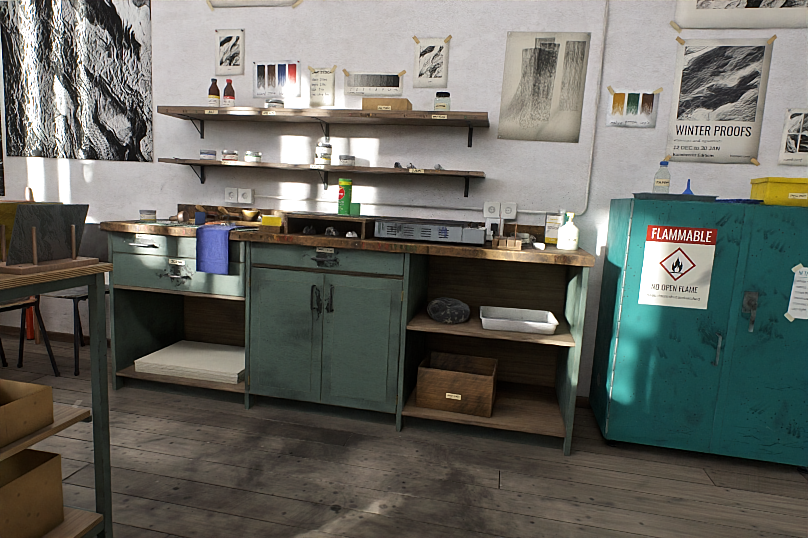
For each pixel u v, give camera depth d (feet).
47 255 4.134
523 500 6.217
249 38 9.614
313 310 7.887
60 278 4.011
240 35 9.637
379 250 7.425
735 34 7.995
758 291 6.859
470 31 8.792
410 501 6.075
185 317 10.576
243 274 8.052
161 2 9.881
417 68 9.046
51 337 11.383
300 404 8.338
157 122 10.230
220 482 6.259
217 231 7.896
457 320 7.877
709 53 8.094
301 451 7.110
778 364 6.925
